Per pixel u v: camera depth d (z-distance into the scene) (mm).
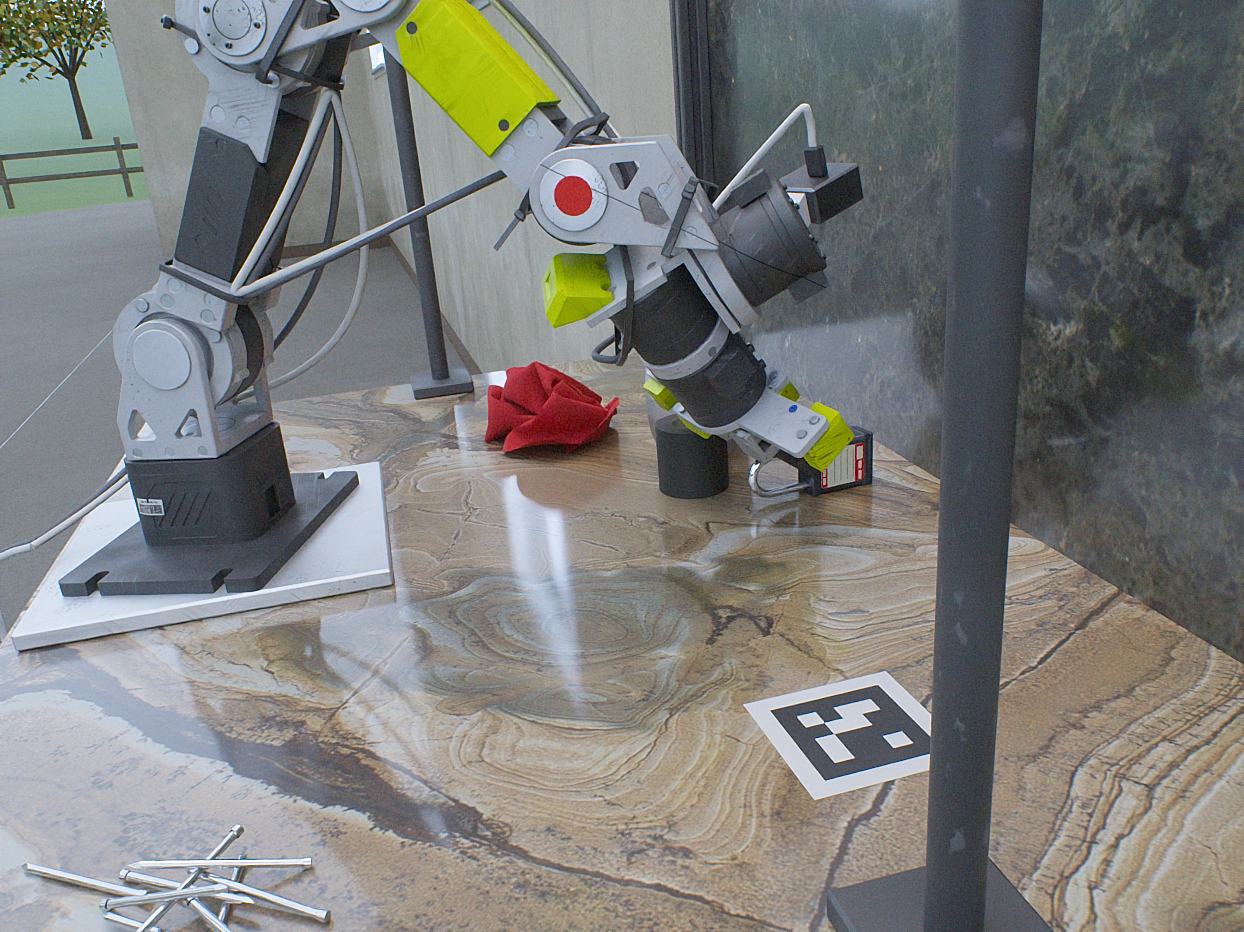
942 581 275
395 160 7053
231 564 616
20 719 509
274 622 586
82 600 606
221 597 595
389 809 420
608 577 606
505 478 780
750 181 546
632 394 970
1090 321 531
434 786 432
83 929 370
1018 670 478
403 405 998
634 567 615
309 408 1015
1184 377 475
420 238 982
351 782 439
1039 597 542
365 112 9036
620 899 363
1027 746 425
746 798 408
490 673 514
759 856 377
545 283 580
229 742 475
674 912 355
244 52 531
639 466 781
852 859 372
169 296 592
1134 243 492
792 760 428
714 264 544
